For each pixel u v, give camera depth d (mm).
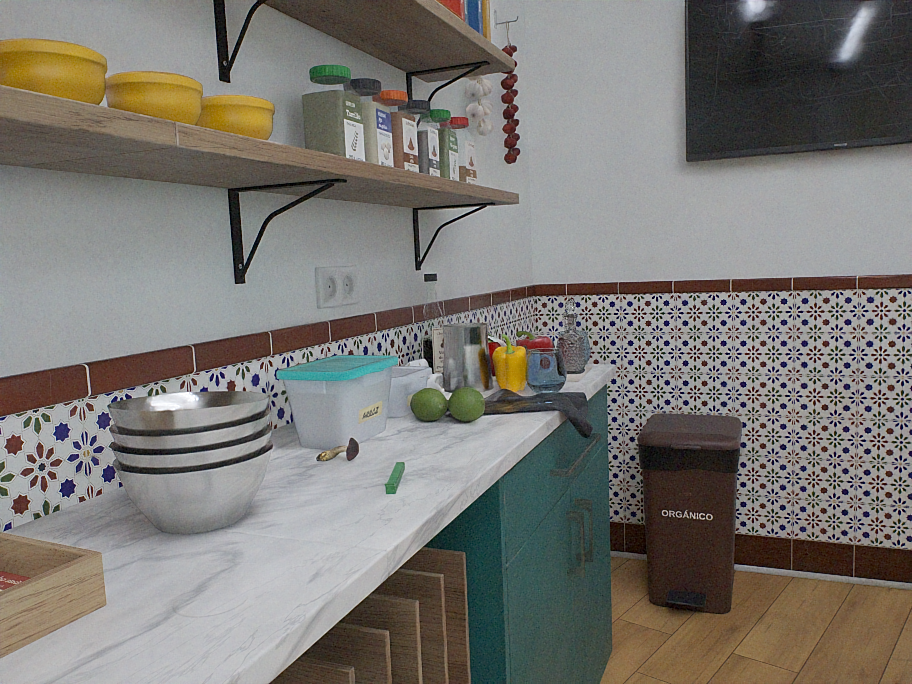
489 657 1212
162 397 940
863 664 2117
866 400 2549
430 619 1047
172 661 572
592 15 2744
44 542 698
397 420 1398
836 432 2597
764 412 2678
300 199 1222
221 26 1242
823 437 2614
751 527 2743
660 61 2674
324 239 1546
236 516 865
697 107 2575
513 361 1606
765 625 2357
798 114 2460
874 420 2547
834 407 2589
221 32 1242
